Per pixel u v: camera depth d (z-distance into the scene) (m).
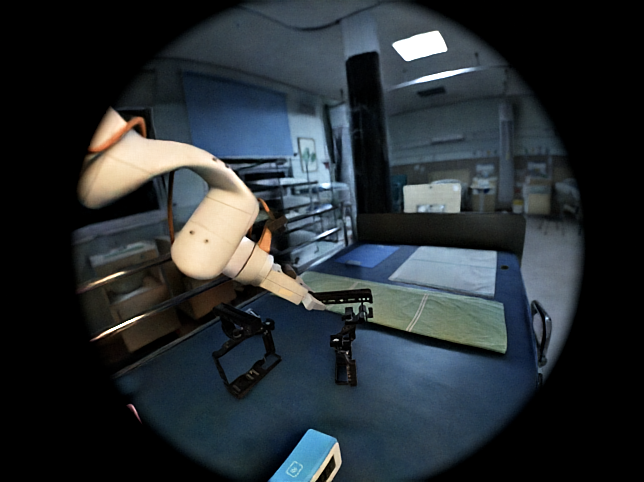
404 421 0.356
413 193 4.067
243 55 2.293
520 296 0.654
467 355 0.478
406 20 1.896
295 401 0.422
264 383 0.475
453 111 5.021
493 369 0.425
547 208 4.085
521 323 0.535
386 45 2.419
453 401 0.377
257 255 0.381
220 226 0.278
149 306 1.658
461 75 3.342
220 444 0.339
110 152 0.149
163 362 0.557
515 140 4.451
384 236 1.484
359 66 1.575
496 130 4.621
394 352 0.525
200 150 0.235
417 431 0.334
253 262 0.373
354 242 1.485
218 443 0.341
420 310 0.651
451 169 5.446
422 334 0.554
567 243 2.711
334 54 2.560
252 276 0.377
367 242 1.424
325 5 1.630
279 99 3.163
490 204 4.748
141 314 0.598
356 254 1.220
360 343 0.569
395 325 0.599
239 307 0.877
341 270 1.044
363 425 0.359
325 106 4.069
